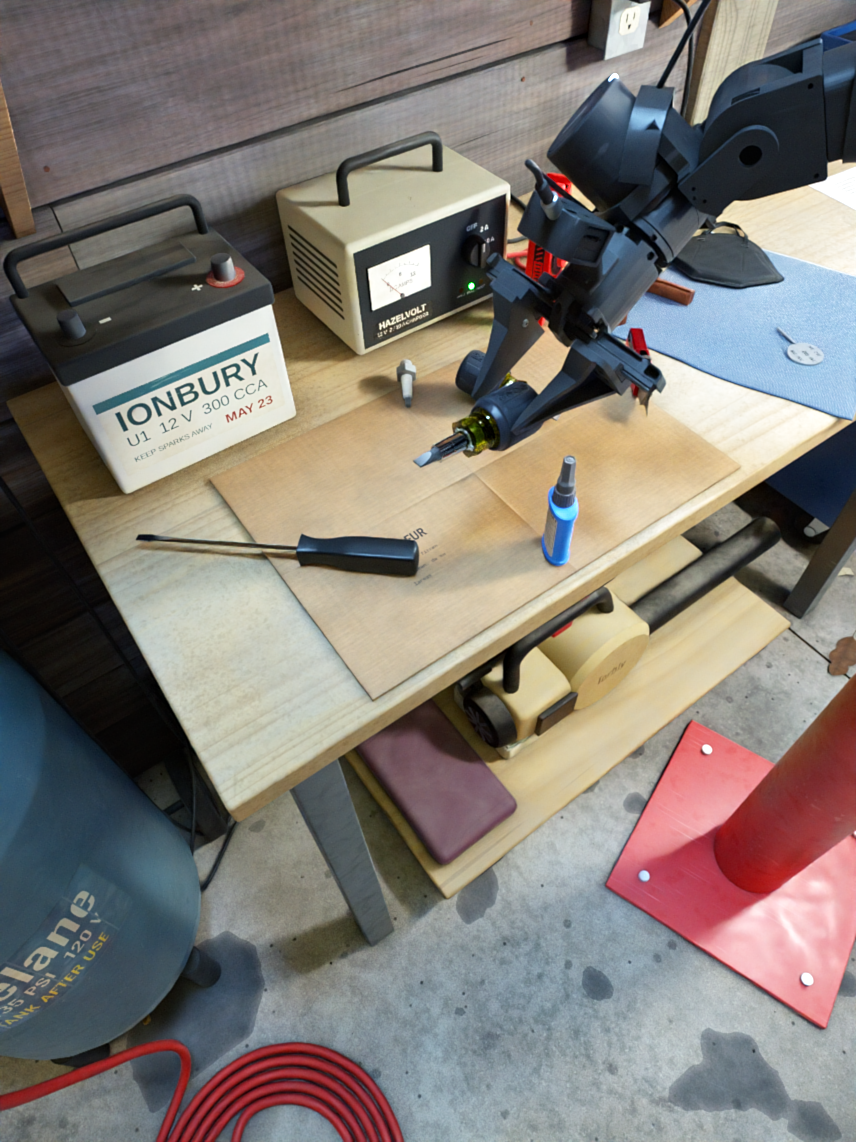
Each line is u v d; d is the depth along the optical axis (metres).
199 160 0.794
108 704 1.286
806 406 0.755
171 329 0.621
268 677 0.584
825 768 0.947
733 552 1.572
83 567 1.056
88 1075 0.924
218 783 0.533
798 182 0.453
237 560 0.657
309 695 0.574
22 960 0.752
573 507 0.592
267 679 0.583
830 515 1.633
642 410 0.755
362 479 0.708
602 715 1.442
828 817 1.001
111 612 1.148
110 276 0.649
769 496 1.883
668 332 0.837
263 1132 1.130
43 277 0.774
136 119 0.730
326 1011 1.225
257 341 0.681
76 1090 1.170
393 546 0.623
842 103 0.419
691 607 1.588
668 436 0.730
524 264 0.933
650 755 1.475
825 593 1.698
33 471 0.911
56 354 0.593
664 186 0.485
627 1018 1.205
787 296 0.872
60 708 0.842
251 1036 1.207
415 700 0.585
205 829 1.294
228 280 0.647
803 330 0.831
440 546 0.655
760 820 1.142
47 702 0.783
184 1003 1.239
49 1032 0.904
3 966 0.733
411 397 0.769
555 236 0.448
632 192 0.487
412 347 0.837
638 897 1.305
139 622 0.620
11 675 0.736
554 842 1.379
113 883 0.863
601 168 0.482
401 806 1.314
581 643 1.298
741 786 1.419
